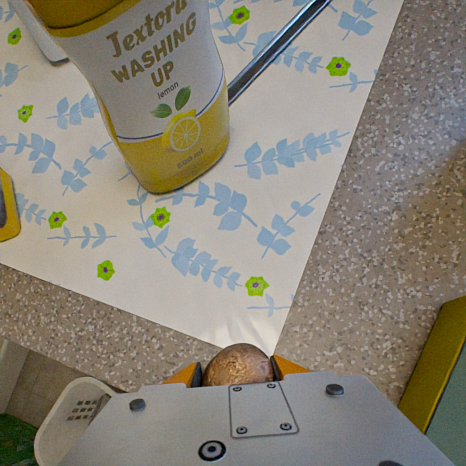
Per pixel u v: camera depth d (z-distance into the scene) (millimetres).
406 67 183
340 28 191
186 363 187
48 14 94
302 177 186
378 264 174
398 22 186
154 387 129
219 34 205
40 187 217
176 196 198
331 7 193
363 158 182
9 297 213
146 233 200
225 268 188
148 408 100
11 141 225
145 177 179
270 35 199
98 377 196
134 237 201
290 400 93
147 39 109
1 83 231
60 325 204
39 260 210
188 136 158
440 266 168
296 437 76
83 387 936
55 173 216
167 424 89
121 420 95
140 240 200
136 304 196
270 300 181
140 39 108
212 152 180
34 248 212
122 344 196
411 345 167
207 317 187
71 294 205
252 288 184
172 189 194
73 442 1018
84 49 105
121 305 197
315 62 192
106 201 207
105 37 102
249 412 90
